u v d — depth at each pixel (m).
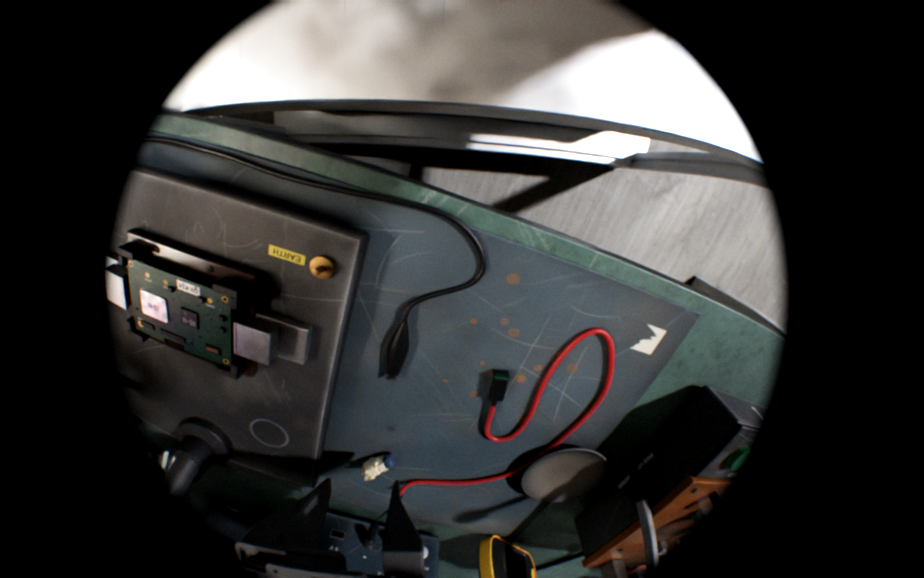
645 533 0.196
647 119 0.177
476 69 0.170
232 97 0.177
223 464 0.278
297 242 0.163
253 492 0.300
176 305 0.163
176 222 0.159
